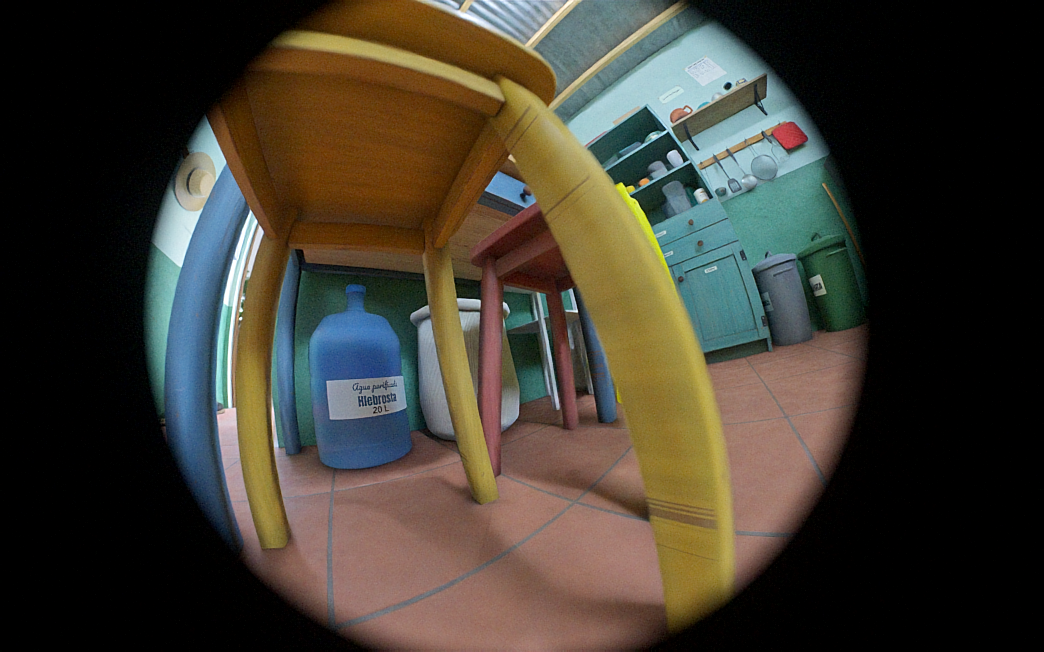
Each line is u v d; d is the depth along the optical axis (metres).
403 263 0.743
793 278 0.578
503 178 0.531
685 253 0.979
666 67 1.041
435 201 0.265
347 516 0.212
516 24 0.949
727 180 0.947
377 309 0.802
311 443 0.522
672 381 0.067
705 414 0.062
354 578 0.108
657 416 0.072
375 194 0.226
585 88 1.558
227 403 1.039
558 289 0.583
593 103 1.685
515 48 0.101
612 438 0.435
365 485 0.316
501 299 0.436
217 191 0.137
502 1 0.758
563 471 0.339
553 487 0.291
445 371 0.283
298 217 0.211
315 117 0.112
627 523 0.171
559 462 0.379
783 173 0.647
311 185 0.178
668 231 1.045
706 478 0.053
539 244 0.361
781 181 0.669
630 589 0.089
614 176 1.411
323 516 0.198
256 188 0.115
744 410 0.312
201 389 0.111
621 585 0.096
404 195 0.242
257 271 0.167
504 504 0.263
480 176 0.184
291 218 0.192
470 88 0.102
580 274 0.097
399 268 0.771
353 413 0.415
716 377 0.633
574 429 0.560
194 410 0.097
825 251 0.433
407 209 0.268
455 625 0.077
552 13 0.858
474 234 0.655
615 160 1.350
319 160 0.154
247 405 0.142
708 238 0.874
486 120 0.166
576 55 1.217
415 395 0.808
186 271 0.111
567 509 0.228
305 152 0.139
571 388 0.576
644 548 0.128
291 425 0.444
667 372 0.069
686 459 0.061
